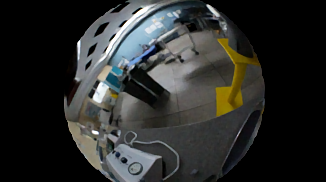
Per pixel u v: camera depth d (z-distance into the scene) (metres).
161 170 0.155
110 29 1.328
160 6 1.352
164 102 1.554
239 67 0.264
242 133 0.085
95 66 2.632
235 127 0.117
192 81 1.359
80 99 1.924
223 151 0.103
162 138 0.258
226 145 0.107
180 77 1.620
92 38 0.720
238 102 0.618
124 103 3.054
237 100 0.641
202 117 0.934
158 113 1.506
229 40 0.186
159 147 0.242
